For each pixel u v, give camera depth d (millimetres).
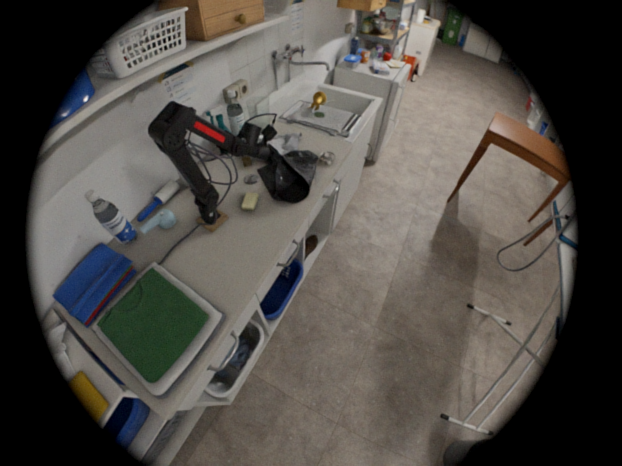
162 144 574
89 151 674
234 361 1253
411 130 2917
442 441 1162
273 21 810
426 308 1626
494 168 2533
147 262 809
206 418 1249
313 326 1562
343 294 1689
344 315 1604
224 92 1076
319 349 1481
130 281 766
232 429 1223
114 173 783
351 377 1387
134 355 578
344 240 1954
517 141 1497
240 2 668
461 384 1338
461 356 1434
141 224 906
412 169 2473
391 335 1526
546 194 2321
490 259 1848
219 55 965
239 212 940
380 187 2311
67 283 687
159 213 862
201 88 965
